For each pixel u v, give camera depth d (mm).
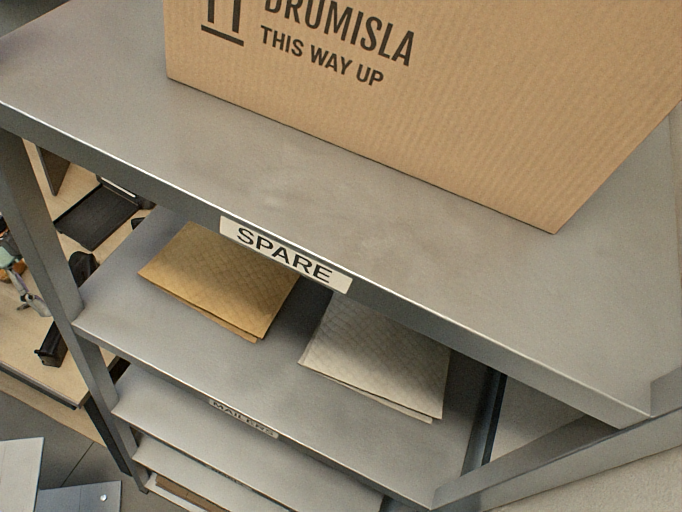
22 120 356
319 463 978
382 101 355
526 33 289
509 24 288
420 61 323
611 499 376
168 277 704
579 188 353
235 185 353
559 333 337
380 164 399
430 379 695
